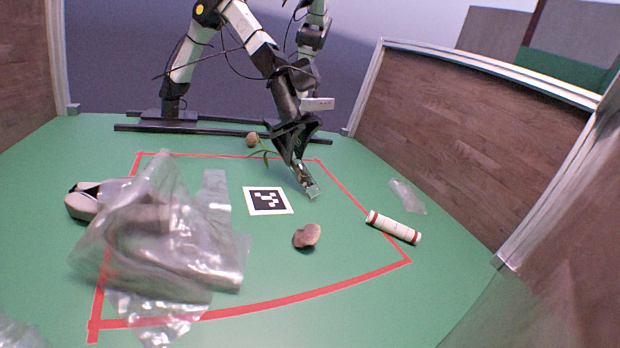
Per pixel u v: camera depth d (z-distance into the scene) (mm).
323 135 1035
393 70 909
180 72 539
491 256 531
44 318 129
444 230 591
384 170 874
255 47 440
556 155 394
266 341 225
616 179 100
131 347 157
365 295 329
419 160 819
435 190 756
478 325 185
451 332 273
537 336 69
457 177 678
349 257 399
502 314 148
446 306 337
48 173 288
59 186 279
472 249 539
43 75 368
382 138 988
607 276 51
